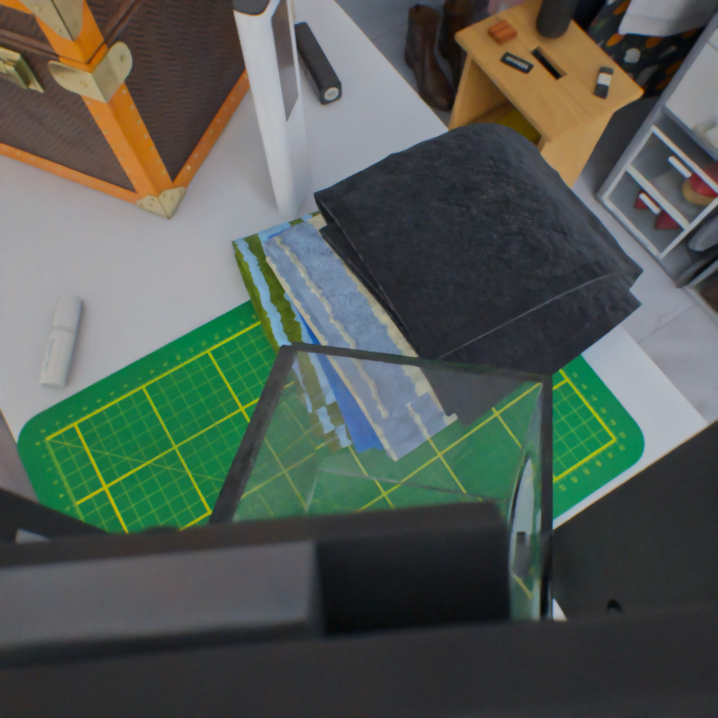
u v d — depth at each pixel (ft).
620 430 1.267
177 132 1.350
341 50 1.646
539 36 4.092
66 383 1.313
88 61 1.012
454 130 1.311
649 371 1.322
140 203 1.431
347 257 1.201
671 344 4.782
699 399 4.624
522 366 1.152
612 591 0.336
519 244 1.194
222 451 1.251
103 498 1.218
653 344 4.782
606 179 4.997
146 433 1.265
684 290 4.921
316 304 1.208
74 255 1.423
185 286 1.395
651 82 4.964
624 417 1.277
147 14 1.104
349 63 1.630
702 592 0.244
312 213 1.408
